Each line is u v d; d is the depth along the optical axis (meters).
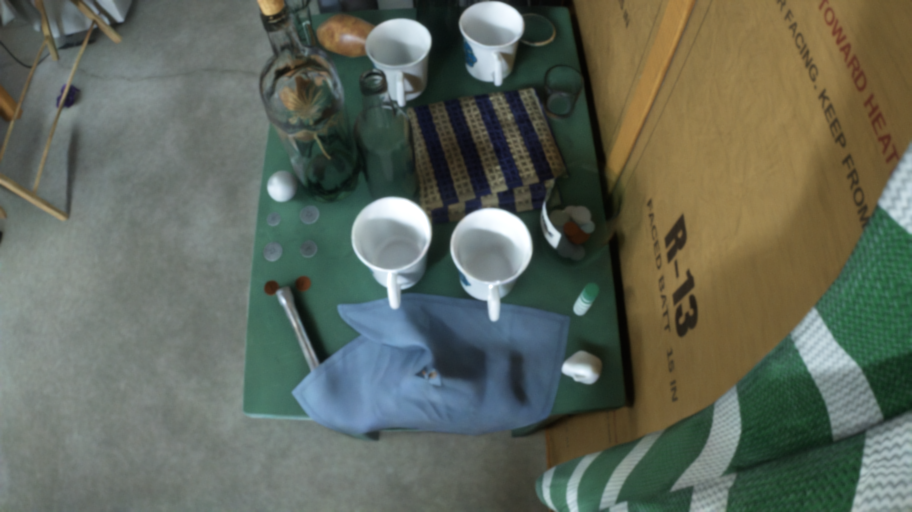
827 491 0.139
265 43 1.822
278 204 0.749
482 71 0.791
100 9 1.765
